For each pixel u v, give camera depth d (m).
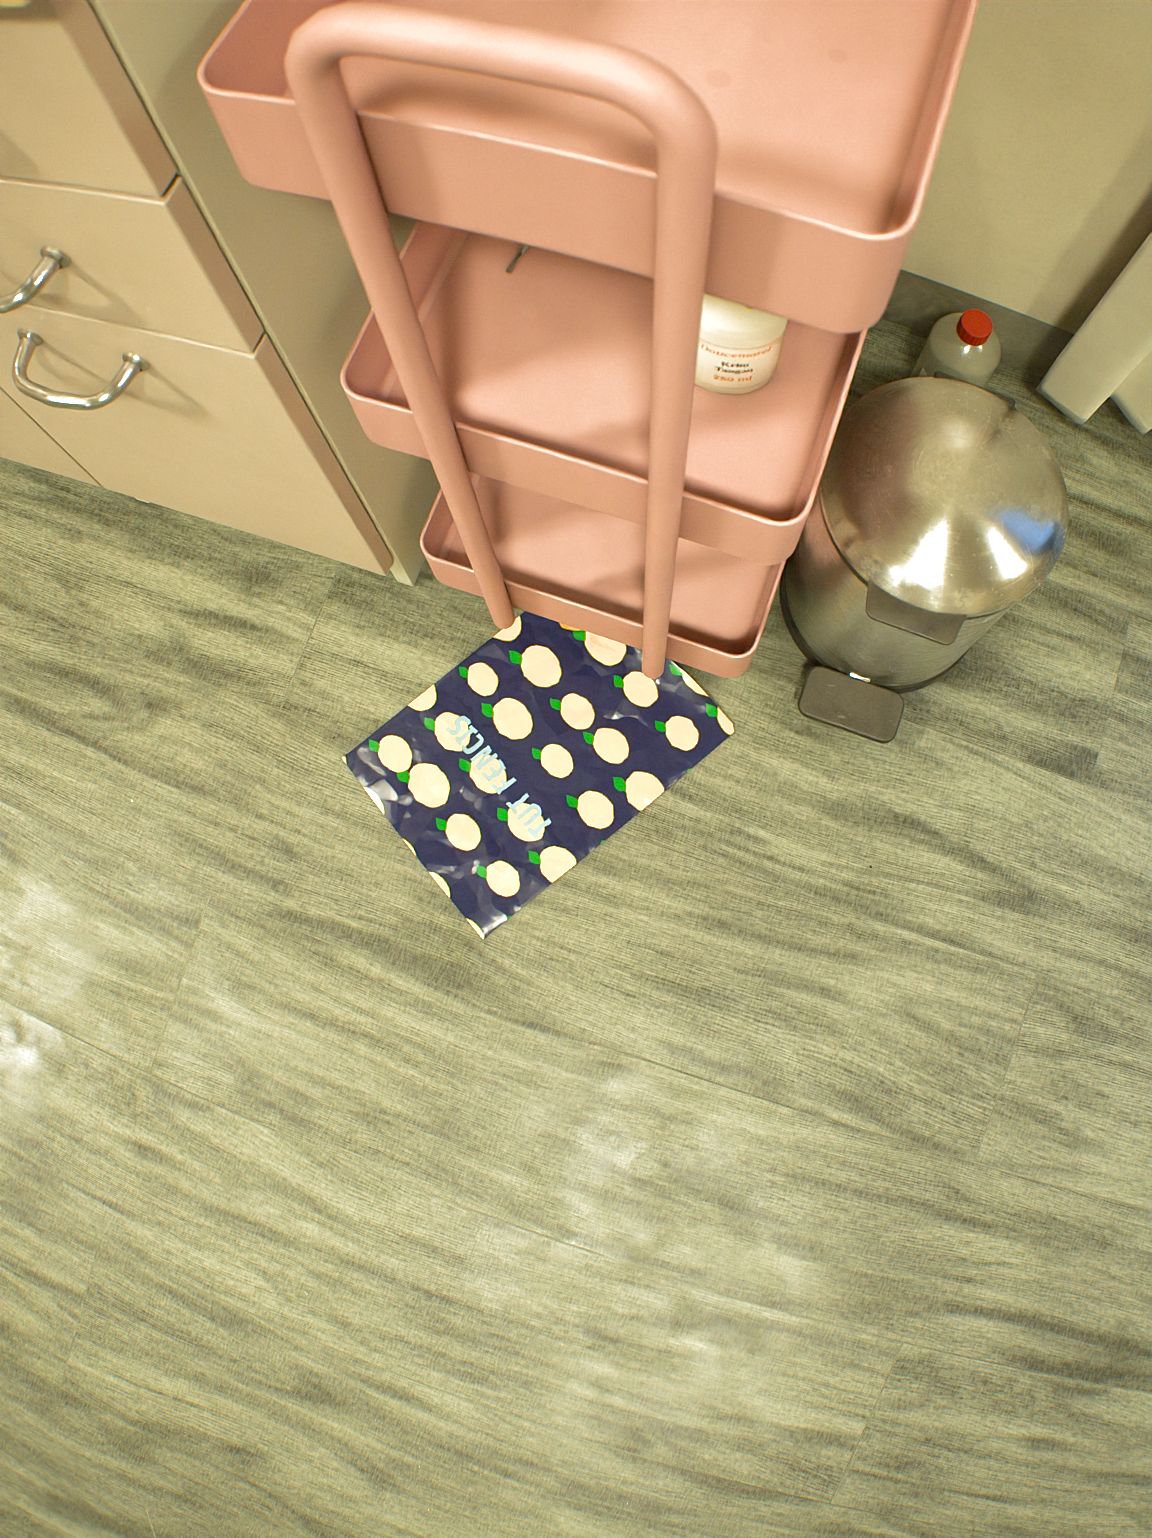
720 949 1.061
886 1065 1.038
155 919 1.074
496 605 0.977
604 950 1.063
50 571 1.141
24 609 1.134
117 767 1.101
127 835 1.089
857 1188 1.018
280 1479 0.969
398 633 1.120
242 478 0.885
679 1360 0.990
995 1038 1.040
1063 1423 0.964
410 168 0.425
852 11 0.485
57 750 1.106
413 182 0.434
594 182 0.400
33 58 0.375
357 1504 0.964
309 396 0.730
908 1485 0.958
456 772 1.093
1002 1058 1.036
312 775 1.096
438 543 1.038
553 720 1.100
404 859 1.081
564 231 0.440
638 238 0.429
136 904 1.077
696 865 1.075
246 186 0.541
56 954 1.069
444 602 1.124
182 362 0.677
